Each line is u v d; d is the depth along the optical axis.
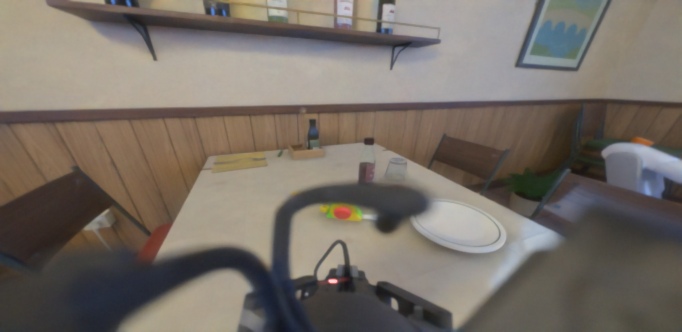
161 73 0.833
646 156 1.005
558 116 1.898
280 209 0.063
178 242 0.456
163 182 1.000
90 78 0.770
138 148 0.910
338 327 0.074
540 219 1.558
